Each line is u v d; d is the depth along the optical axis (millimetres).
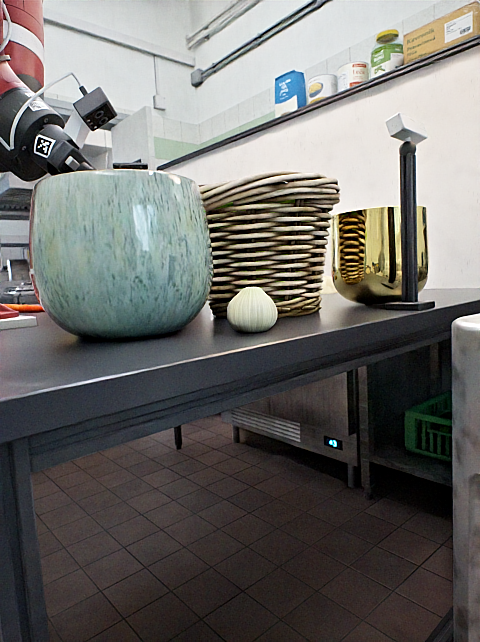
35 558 328
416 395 2142
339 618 1200
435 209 1331
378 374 1915
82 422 339
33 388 325
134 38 3033
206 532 1641
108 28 2952
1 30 533
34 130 556
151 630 1196
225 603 1281
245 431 2679
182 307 547
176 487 2010
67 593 1359
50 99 2718
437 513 1678
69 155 525
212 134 3317
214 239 720
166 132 3268
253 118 2977
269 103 2854
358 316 687
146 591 1347
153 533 1657
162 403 397
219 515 1753
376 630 1153
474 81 1213
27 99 553
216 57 3192
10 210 6755
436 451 1724
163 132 3251
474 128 1225
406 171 734
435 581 1318
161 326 547
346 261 842
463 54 1224
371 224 805
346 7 2371
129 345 516
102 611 1276
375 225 802
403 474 2008
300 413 1981
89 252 489
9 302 5585
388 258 802
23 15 695
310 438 2020
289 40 2682
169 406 402
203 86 3338
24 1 699
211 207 687
